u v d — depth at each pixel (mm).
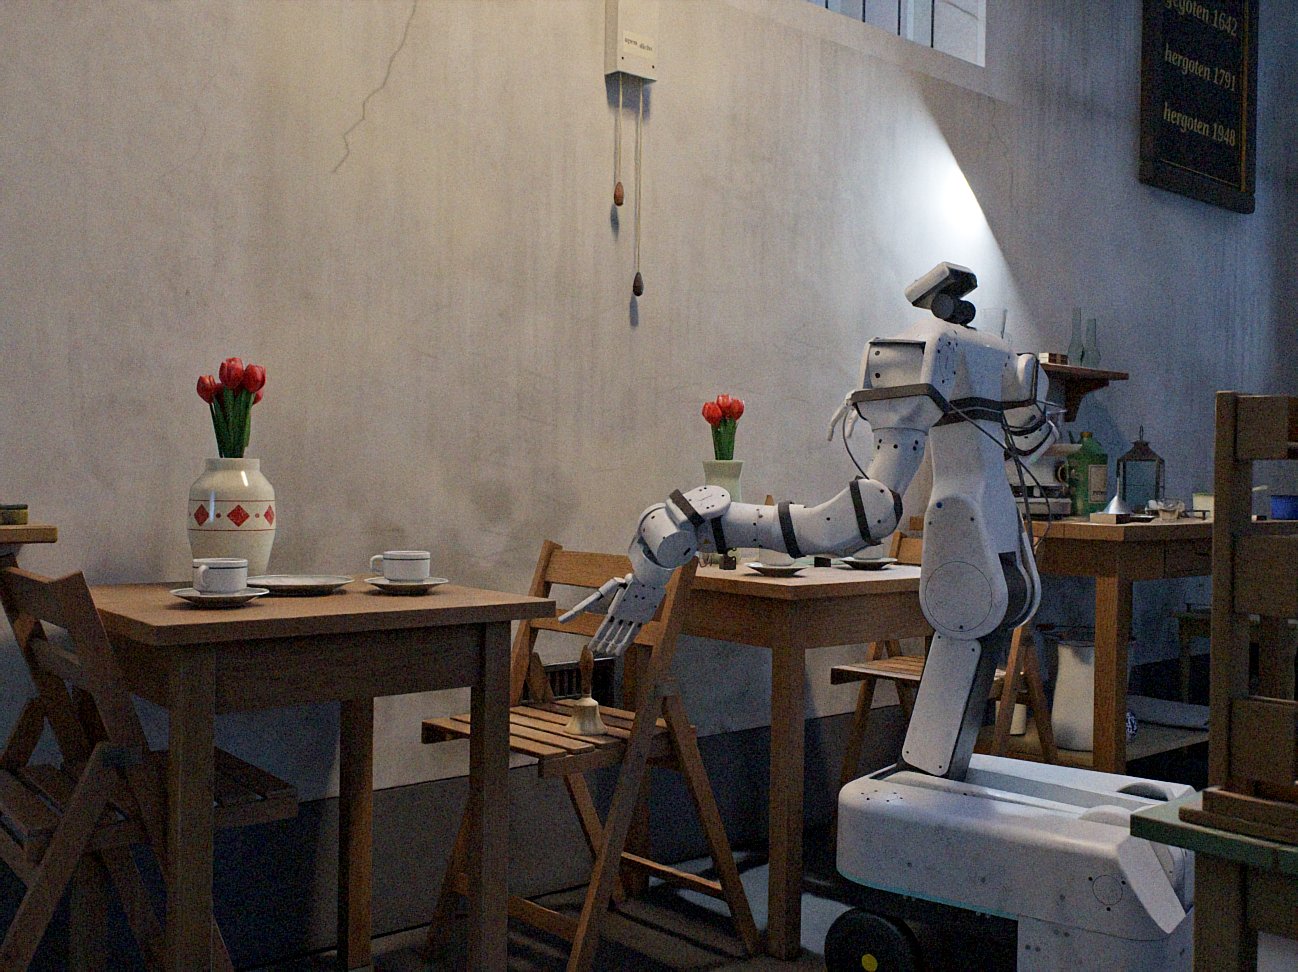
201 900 1689
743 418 3149
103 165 2156
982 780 2370
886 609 2624
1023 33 3900
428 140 2561
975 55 3800
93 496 2154
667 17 2967
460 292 2615
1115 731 3124
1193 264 4617
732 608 2560
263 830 2360
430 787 2589
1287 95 5095
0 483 2060
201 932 1690
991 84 3797
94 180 2147
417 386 2554
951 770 2301
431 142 2566
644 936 2542
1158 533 3148
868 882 2161
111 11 2160
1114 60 4244
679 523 2140
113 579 2177
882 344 2149
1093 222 4176
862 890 2175
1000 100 3826
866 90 3429
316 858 2429
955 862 2068
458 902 2439
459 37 2604
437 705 2596
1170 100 4445
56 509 2116
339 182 2437
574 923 2175
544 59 2742
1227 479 1181
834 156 3350
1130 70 4311
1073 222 4099
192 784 1679
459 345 2616
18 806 1723
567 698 2800
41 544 2102
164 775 1910
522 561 2727
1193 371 4631
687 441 3029
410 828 2561
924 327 2191
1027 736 3479
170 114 2227
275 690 1766
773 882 2445
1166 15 4417
